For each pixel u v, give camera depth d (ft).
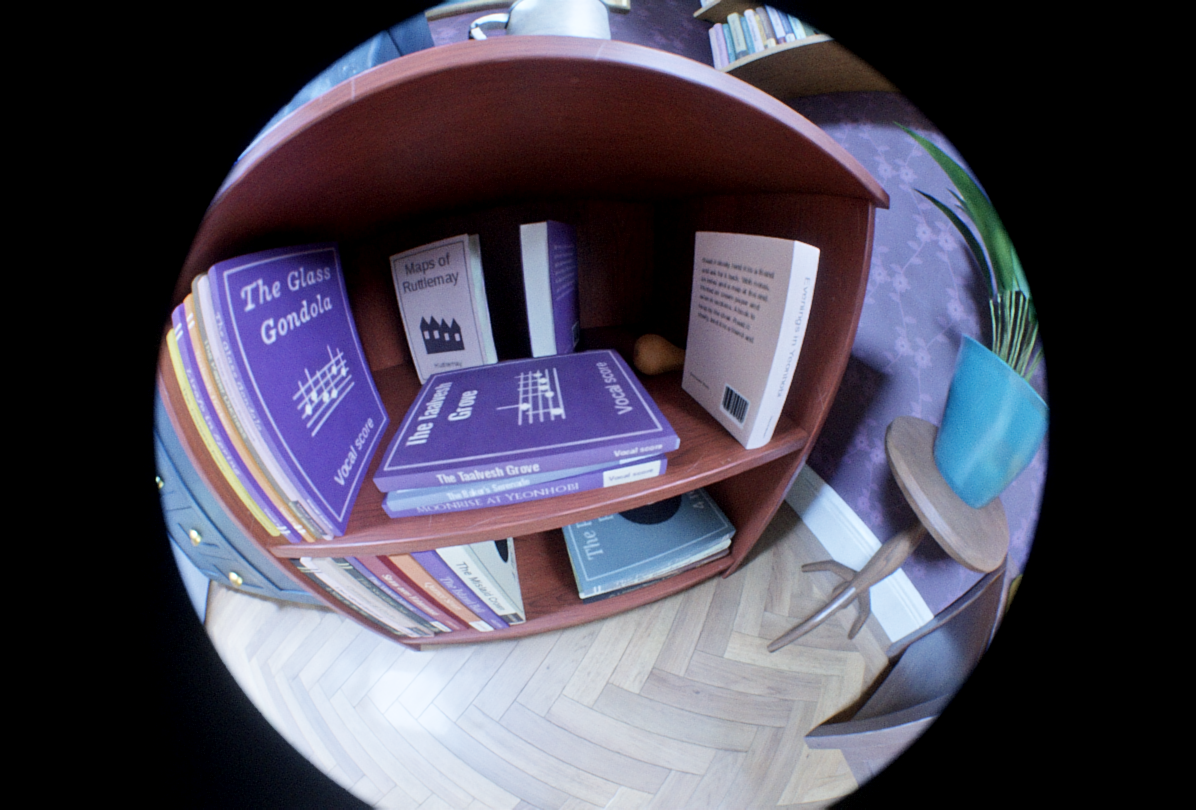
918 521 0.731
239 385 0.292
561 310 1.382
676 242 1.712
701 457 0.991
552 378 1.142
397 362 1.895
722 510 1.871
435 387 1.129
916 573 0.997
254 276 0.274
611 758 0.866
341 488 0.723
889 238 0.940
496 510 0.813
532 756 0.851
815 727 0.708
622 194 1.426
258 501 0.434
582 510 0.826
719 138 0.451
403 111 0.194
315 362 0.643
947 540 0.378
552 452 0.774
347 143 0.195
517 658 1.468
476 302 1.286
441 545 0.742
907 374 1.149
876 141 0.546
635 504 0.890
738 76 0.846
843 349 0.815
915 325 0.994
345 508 0.717
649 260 2.081
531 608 1.539
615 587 1.516
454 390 1.095
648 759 0.843
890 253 0.988
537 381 1.125
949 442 0.519
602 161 0.761
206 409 0.220
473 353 1.451
